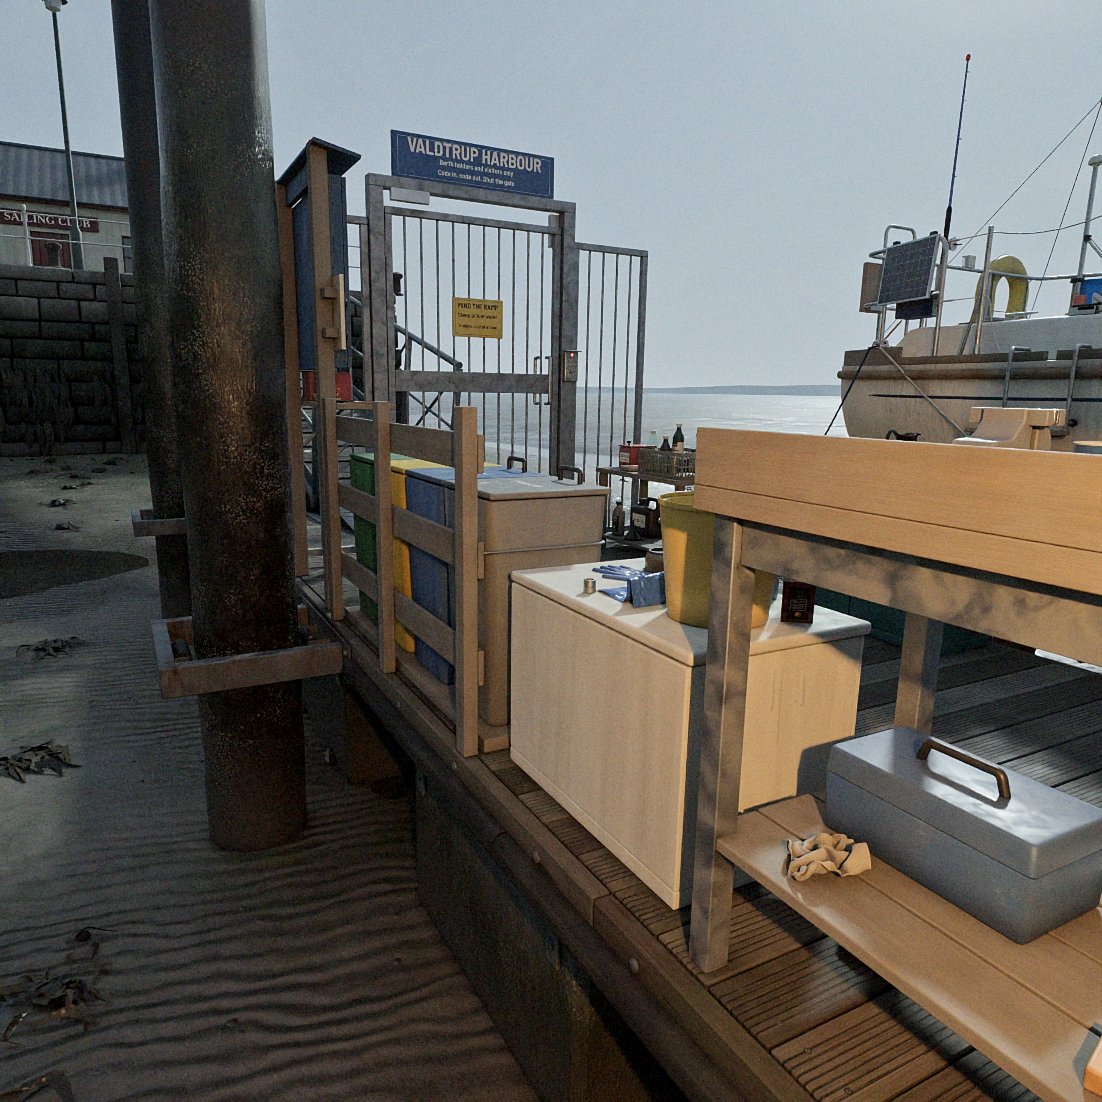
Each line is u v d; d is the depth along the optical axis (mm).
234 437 3065
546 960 2118
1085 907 1149
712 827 1338
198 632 3270
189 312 2969
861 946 1083
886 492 951
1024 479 805
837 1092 1159
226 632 3207
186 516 3215
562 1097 2101
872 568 1026
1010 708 2614
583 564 2178
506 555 2191
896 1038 1258
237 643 3221
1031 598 849
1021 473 807
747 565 1232
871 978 1387
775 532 1173
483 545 2100
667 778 1537
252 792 3358
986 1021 955
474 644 2142
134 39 5712
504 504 2154
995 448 830
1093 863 1131
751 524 1217
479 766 2145
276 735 3369
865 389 4622
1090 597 796
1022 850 1070
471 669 2152
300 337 4007
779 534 1167
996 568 838
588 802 1821
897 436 3239
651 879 1616
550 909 1680
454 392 4729
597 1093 2062
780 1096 1153
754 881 1659
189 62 2796
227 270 2944
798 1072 1192
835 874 1244
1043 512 791
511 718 2160
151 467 6367
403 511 2622
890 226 4853
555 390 5030
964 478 862
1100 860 1140
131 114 5815
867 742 1366
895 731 1413
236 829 3384
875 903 1175
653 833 1596
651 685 1559
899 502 936
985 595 894
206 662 3033
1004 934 1103
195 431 3062
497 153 4578
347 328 3450
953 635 3153
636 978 1466
